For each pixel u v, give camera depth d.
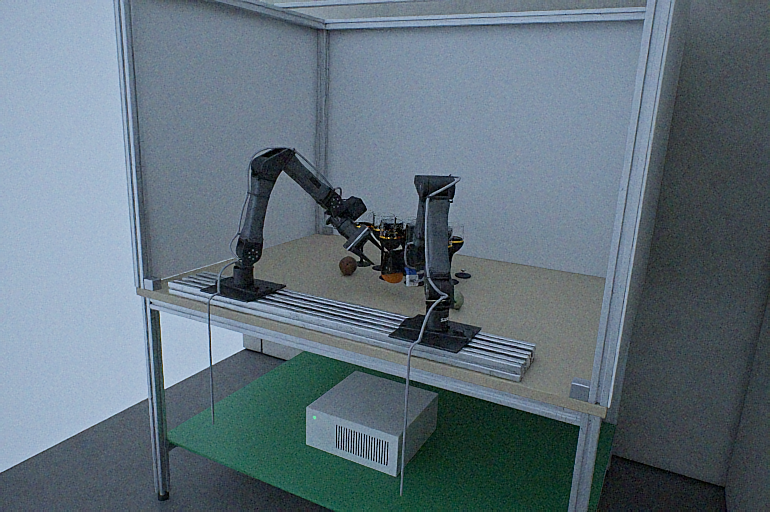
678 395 2.281
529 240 2.327
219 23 2.021
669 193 2.145
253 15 2.166
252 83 2.219
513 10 2.271
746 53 1.947
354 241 1.857
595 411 1.236
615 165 2.116
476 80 2.292
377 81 2.496
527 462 1.996
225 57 2.072
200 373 3.062
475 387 1.373
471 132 2.346
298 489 1.806
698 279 2.160
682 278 2.185
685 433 2.298
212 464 2.298
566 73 2.129
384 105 2.504
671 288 2.211
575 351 1.508
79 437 2.443
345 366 2.677
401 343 1.449
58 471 2.217
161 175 1.898
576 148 2.168
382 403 2.054
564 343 1.558
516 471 1.943
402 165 2.524
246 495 2.125
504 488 1.853
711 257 2.124
